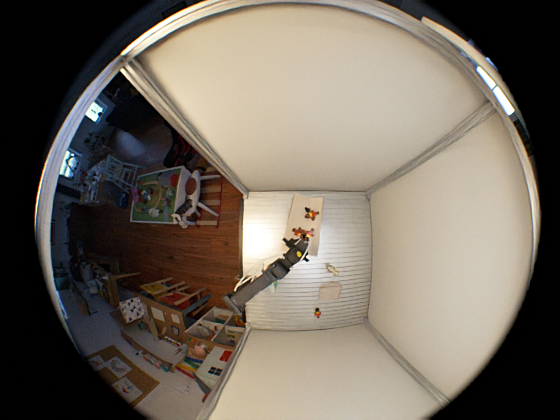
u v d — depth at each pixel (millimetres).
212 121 338
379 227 853
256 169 680
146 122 2362
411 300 464
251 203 1006
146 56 83
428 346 246
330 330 811
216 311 1559
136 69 89
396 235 670
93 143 1729
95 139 1828
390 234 728
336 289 870
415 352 294
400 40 85
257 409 196
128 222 1881
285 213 989
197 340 883
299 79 229
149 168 2062
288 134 428
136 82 115
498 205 118
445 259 327
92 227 1894
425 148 389
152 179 1527
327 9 69
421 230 482
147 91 150
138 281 1677
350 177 762
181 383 433
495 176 121
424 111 231
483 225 176
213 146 463
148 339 782
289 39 136
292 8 74
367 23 78
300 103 300
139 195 1397
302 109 321
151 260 1754
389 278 684
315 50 157
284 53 166
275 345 670
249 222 984
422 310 373
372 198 945
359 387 272
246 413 167
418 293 432
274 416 167
